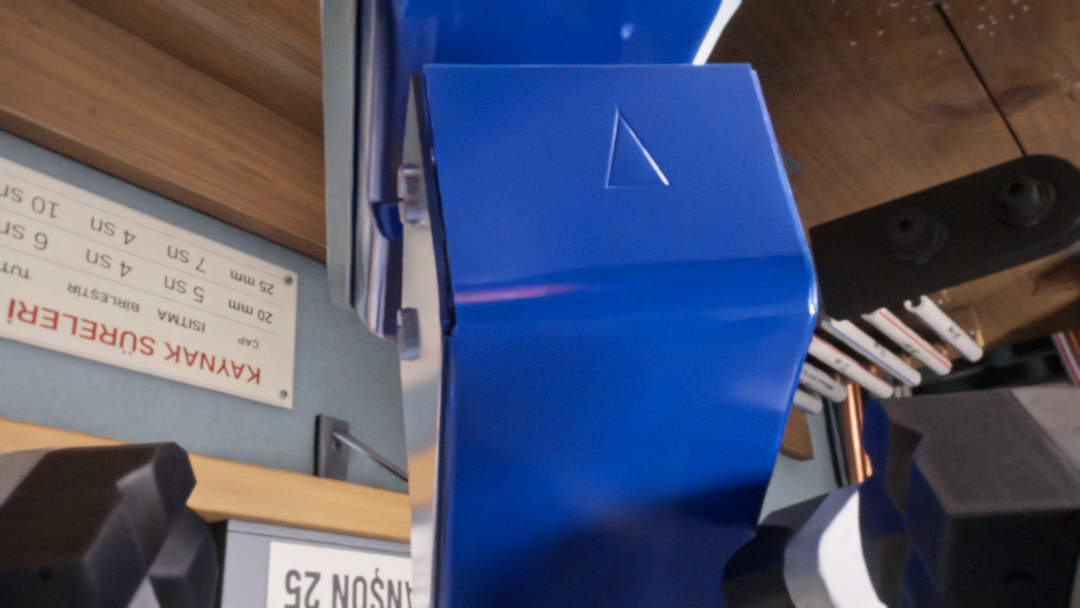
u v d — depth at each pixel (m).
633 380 0.092
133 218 0.579
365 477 0.670
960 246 0.604
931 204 0.623
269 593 0.334
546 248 0.088
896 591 0.077
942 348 1.083
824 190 0.820
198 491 0.315
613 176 0.093
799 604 0.094
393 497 0.384
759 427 0.099
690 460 0.099
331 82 0.127
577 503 0.099
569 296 0.087
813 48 0.646
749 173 0.096
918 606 0.069
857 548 0.095
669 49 0.119
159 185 0.586
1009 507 0.061
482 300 0.085
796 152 0.762
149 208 0.595
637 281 0.089
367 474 0.673
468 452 0.092
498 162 0.092
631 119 0.097
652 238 0.091
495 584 0.103
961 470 0.065
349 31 0.117
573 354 0.088
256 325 0.628
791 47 0.643
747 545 0.105
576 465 0.096
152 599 0.076
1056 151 0.788
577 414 0.093
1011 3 0.620
